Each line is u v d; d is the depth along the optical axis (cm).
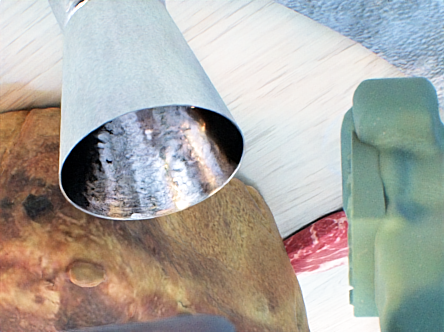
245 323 33.2
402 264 14.6
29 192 30.1
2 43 29.6
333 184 41.2
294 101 35.5
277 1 29.9
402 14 31.7
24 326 29.4
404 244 15.0
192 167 25.5
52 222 29.4
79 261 28.8
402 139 17.1
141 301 30.2
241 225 36.8
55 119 31.7
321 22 31.2
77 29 24.2
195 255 33.1
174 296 31.2
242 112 35.4
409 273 14.5
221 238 35.3
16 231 29.3
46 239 29.0
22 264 29.1
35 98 32.2
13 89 31.6
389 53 33.4
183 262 32.2
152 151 26.0
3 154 30.9
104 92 22.1
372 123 17.1
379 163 16.7
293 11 31.2
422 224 15.3
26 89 31.8
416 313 13.6
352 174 16.6
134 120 26.3
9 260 29.1
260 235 37.4
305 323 37.0
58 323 29.4
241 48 32.3
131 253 30.1
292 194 41.2
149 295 30.4
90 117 22.0
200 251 33.8
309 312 52.2
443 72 35.0
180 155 25.7
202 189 25.3
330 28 31.6
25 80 31.4
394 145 17.1
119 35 23.2
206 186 25.2
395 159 16.7
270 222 38.7
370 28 32.0
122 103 21.7
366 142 17.3
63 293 29.0
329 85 35.1
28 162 30.6
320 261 44.9
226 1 30.2
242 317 33.3
